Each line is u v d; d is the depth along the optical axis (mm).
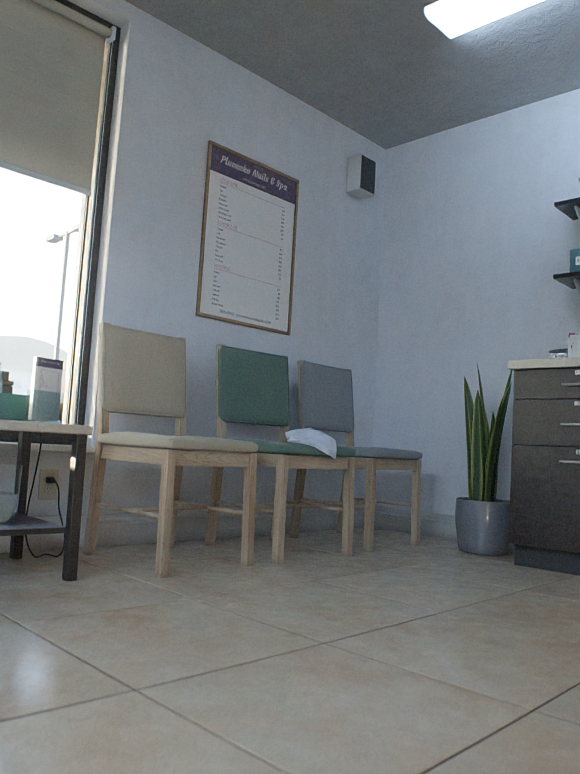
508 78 3364
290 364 3638
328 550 3073
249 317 3421
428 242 3988
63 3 2790
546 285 3442
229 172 3337
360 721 1154
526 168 3580
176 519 2892
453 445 3739
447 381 3807
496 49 3123
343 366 3955
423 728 1136
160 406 2801
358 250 4072
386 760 1009
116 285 2881
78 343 2857
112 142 2930
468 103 3642
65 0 2797
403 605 2057
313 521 3729
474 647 1640
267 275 3516
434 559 2979
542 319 3440
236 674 1359
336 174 3936
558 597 2285
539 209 3506
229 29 3098
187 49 3164
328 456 2875
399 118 3866
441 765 1000
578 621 1949
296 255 3683
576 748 1076
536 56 3153
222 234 3300
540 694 1325
